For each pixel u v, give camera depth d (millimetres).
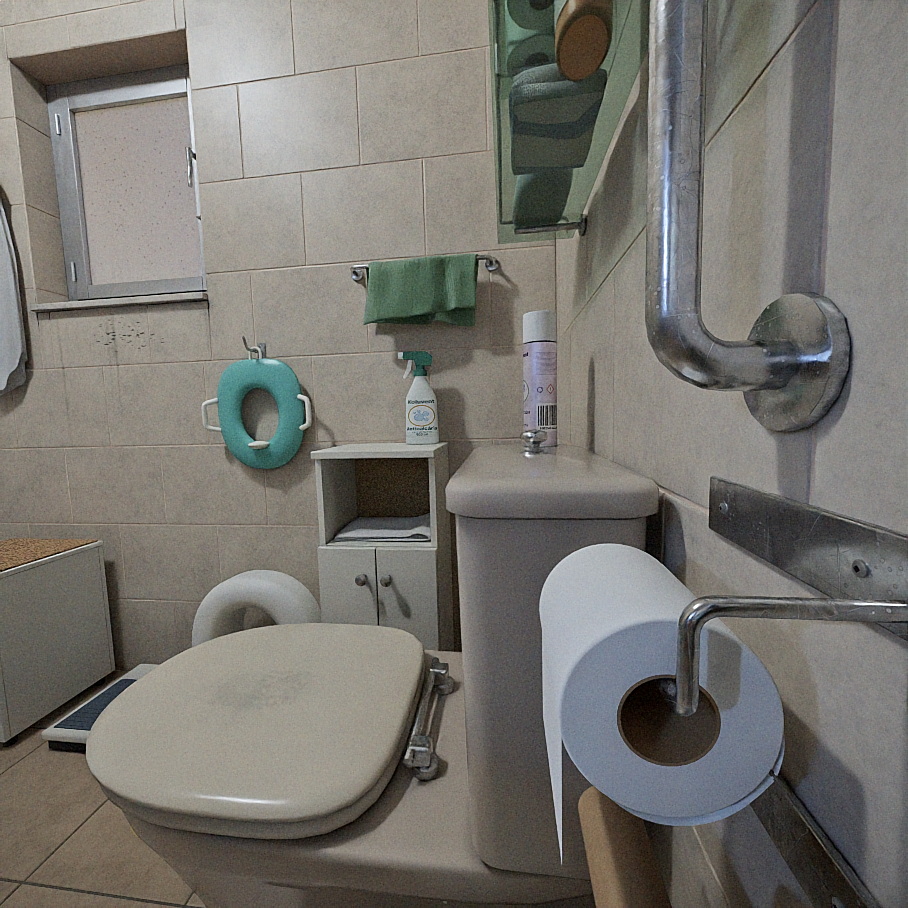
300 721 520
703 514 294
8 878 754
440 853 406
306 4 1097
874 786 159
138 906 704
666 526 362
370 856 406
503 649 358
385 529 1026
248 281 1189
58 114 1321
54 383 1306
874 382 156
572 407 853
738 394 247
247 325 1202
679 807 175
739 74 240
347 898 466
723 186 260
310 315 1174
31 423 1331
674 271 190
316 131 1124
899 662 148
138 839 817
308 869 415
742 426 243
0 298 1252
